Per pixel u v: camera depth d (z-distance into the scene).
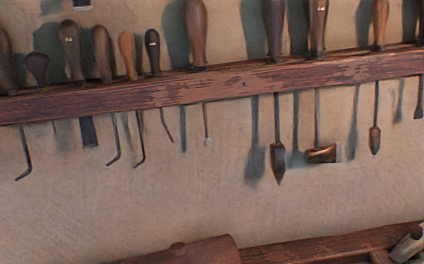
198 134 0.869
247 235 0.980
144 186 0.895
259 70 0.779
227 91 0.784
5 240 0.895
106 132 0.839
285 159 0.863
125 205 0.905
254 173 0.921
